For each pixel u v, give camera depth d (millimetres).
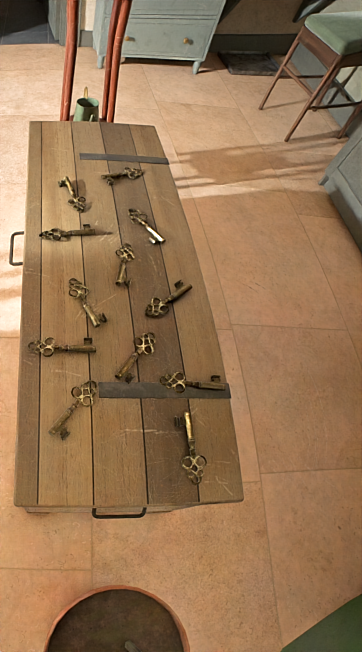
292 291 1452
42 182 1041
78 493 680
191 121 2022
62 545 1086
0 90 2222
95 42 2318
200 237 1586
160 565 1044
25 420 744
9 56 2481
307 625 935
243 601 977
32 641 968
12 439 1233
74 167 1070
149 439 717
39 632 978
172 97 2156
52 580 1043
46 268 901
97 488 682
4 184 1766
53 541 1092
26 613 1004
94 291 868
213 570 1024
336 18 1637
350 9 1981
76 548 1081
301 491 1105
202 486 672
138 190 1019
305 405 1233
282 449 1171
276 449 1172
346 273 1492
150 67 2360
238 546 1049
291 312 1406
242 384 1281
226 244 1568
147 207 987
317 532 1044
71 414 736
